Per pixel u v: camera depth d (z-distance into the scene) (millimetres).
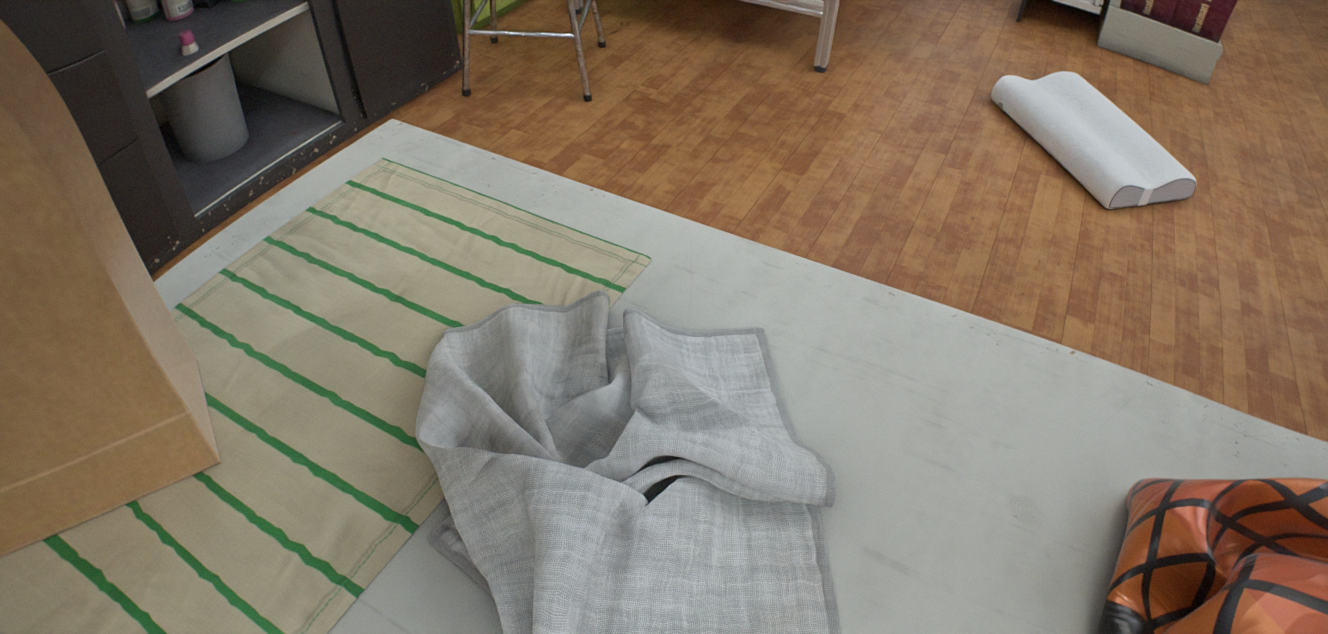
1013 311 1602
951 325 443
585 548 291
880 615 313
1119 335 1551
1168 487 317
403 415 386
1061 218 1856
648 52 2513
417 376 406
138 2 1753
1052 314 1597
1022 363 422
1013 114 2193
